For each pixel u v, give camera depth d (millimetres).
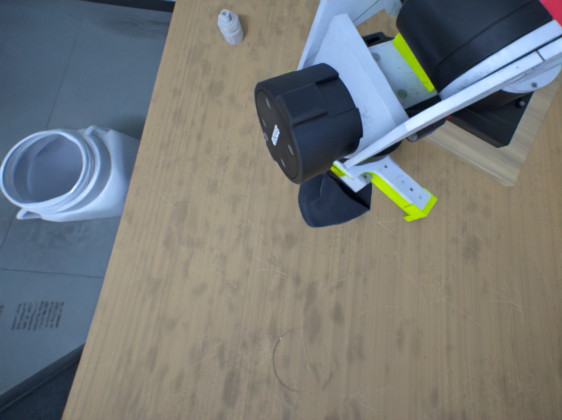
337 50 138
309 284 348
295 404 321
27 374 963
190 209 366
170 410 320
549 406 325
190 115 394
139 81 1190
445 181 377
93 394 323
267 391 324
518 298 347
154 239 358
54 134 790
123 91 1180
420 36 115
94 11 1260
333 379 327
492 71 96
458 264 355
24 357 973
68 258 1037
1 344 981
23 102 1165
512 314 343
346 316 341
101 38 1232
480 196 373
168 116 393
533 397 326
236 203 369
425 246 359
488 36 95
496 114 365
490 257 357
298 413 320
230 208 367
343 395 323
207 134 388
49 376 442
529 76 264
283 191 372
